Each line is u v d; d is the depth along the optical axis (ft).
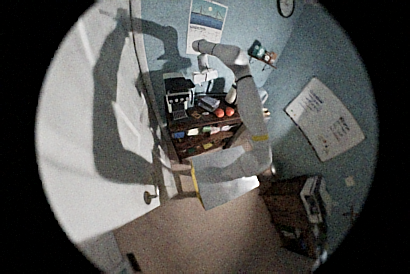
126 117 0.988
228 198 1.431
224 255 1.983
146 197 0.900
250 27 1.426
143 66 1.555
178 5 0.730
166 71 1.982
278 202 2.688
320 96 1.596
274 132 3.959
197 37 1.488
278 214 2.610
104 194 0.337
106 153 0.508
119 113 0.851
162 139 3.847
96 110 0.431
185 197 3.419
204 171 1.667
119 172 0.632
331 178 1.376
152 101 2.506
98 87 0.437
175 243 2.114
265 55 2.105
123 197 0.526
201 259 1.797
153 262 1.273
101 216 0.221
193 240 2.336
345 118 0.908
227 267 1.556
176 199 3.287
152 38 1.154
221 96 3.383
